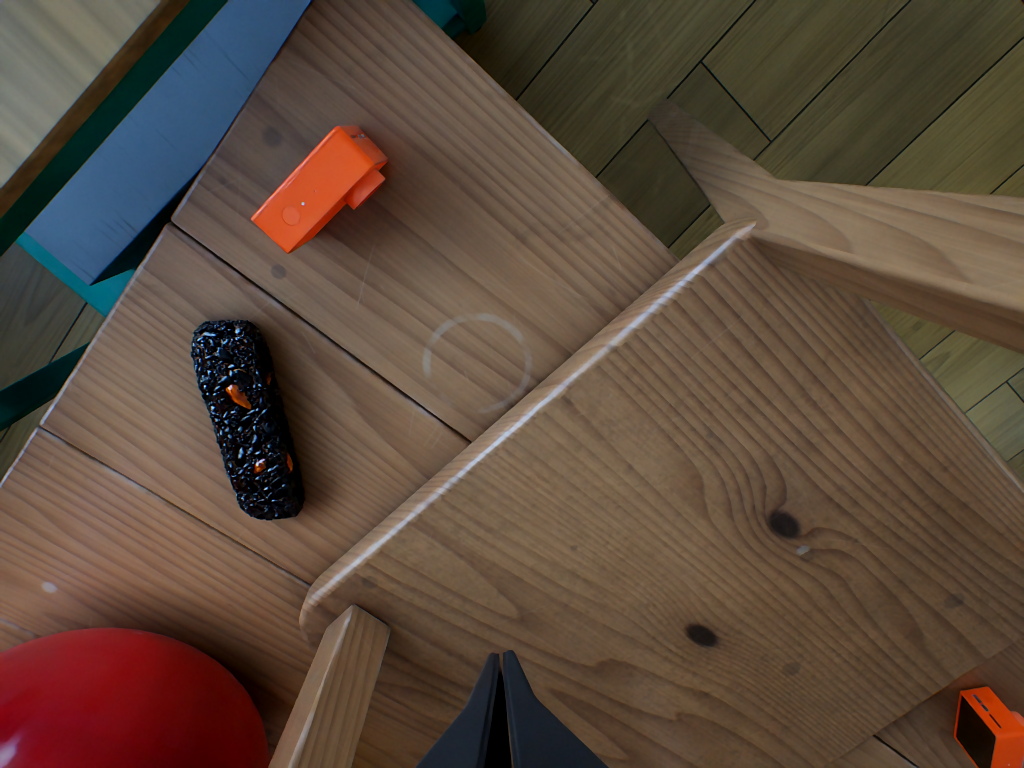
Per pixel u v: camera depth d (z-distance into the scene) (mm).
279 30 697
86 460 365
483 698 140
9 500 375
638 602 391
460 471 347
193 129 738
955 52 955
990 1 927
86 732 298
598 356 319
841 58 953
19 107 248
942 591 398
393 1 271
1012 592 400
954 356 1182
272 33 698
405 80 285
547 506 356
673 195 1034
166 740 320
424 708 427
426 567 373
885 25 935
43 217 775
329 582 380
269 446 340
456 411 360
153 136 740
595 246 321
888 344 320
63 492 374
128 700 327
